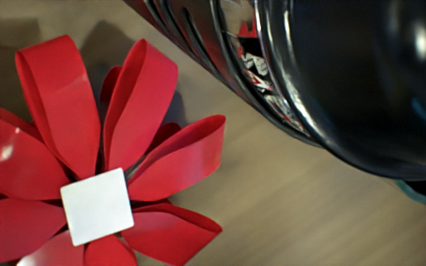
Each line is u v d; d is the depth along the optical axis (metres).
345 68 0.214
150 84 0.384
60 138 0.369
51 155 0.375
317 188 0.478
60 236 0.383
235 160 0.455
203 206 0.455
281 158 0.465
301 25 0.219
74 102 0.373
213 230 0.425
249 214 0.466
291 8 0.219
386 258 0.509
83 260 0.389
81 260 0.386
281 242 0.478
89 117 0.378
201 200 0.453
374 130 0.223
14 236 0.375
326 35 0.214
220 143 0.410
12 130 0.369
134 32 0.417
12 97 0.403
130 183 0.388
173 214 0.409
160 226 0.399
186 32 0.272
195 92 0.436
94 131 0.380
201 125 0.408
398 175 0.248
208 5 0.243
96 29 0.409
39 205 0.377
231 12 0.237
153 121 0.391
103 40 0.412
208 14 0.245
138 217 0.392
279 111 0.248
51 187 0.374
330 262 0.494
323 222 0.485
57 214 0.378
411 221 0.509
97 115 0.380
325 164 0.476
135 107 0.381
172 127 0.420
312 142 0.265
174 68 0.397
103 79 0.417
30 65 0.363
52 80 0.367
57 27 0.402
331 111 0.229
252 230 0.469
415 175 0.250
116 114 0.384
